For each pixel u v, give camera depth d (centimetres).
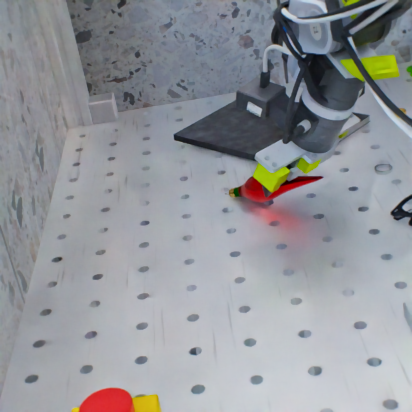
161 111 130.6
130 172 112.1
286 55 87.1
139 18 126.3
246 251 89.2
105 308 83.8
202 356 74.6
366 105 119.5
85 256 93.8
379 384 67.9
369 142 108.5
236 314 79.4
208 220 96.7
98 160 117.4
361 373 69.4
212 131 117.6
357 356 71.3
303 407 66.9
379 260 83.8
